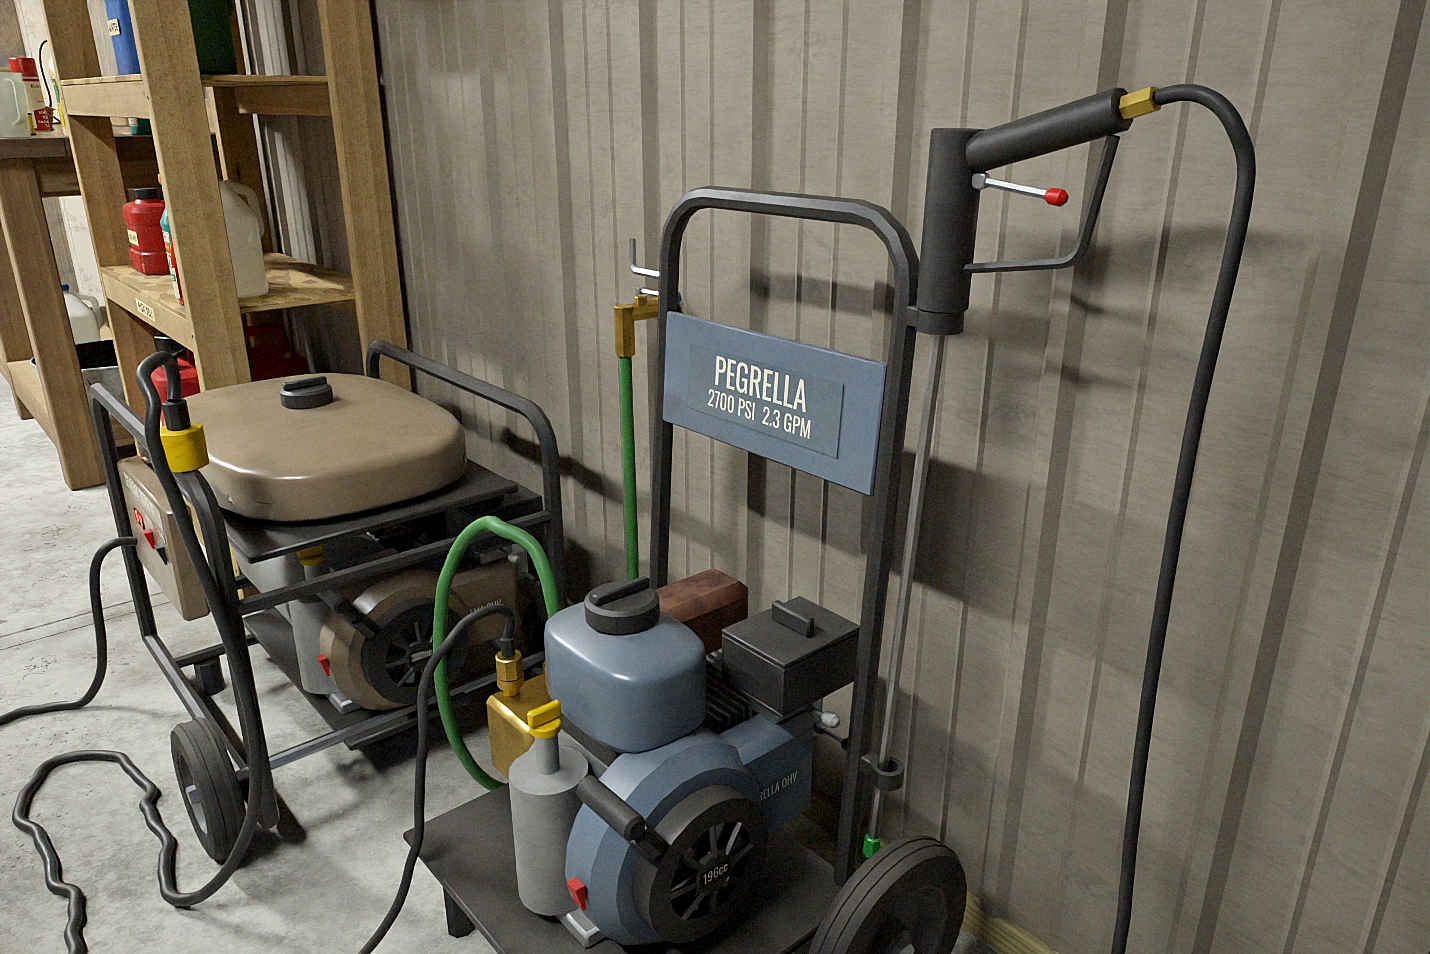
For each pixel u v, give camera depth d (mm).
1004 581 1126
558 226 1629
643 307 1423
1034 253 1004
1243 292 861
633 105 1411
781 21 1186
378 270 2101
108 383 2830
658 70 1374
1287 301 836
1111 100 759
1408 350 778
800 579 1393
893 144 1087
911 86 1065
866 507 1244
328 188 2374
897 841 1093
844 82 1135
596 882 993
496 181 1770
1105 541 1017
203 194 1848
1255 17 806
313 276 2331
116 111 1972
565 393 1734
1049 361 1003
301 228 2574
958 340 1098
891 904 1047
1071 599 1064
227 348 1947
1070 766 1115
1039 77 957
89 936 1281
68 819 1490
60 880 1373
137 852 1424
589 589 1857
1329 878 921
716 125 1312
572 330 1687
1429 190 744
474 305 1946
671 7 1326
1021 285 1023
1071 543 1048
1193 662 975
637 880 995
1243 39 816
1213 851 989
